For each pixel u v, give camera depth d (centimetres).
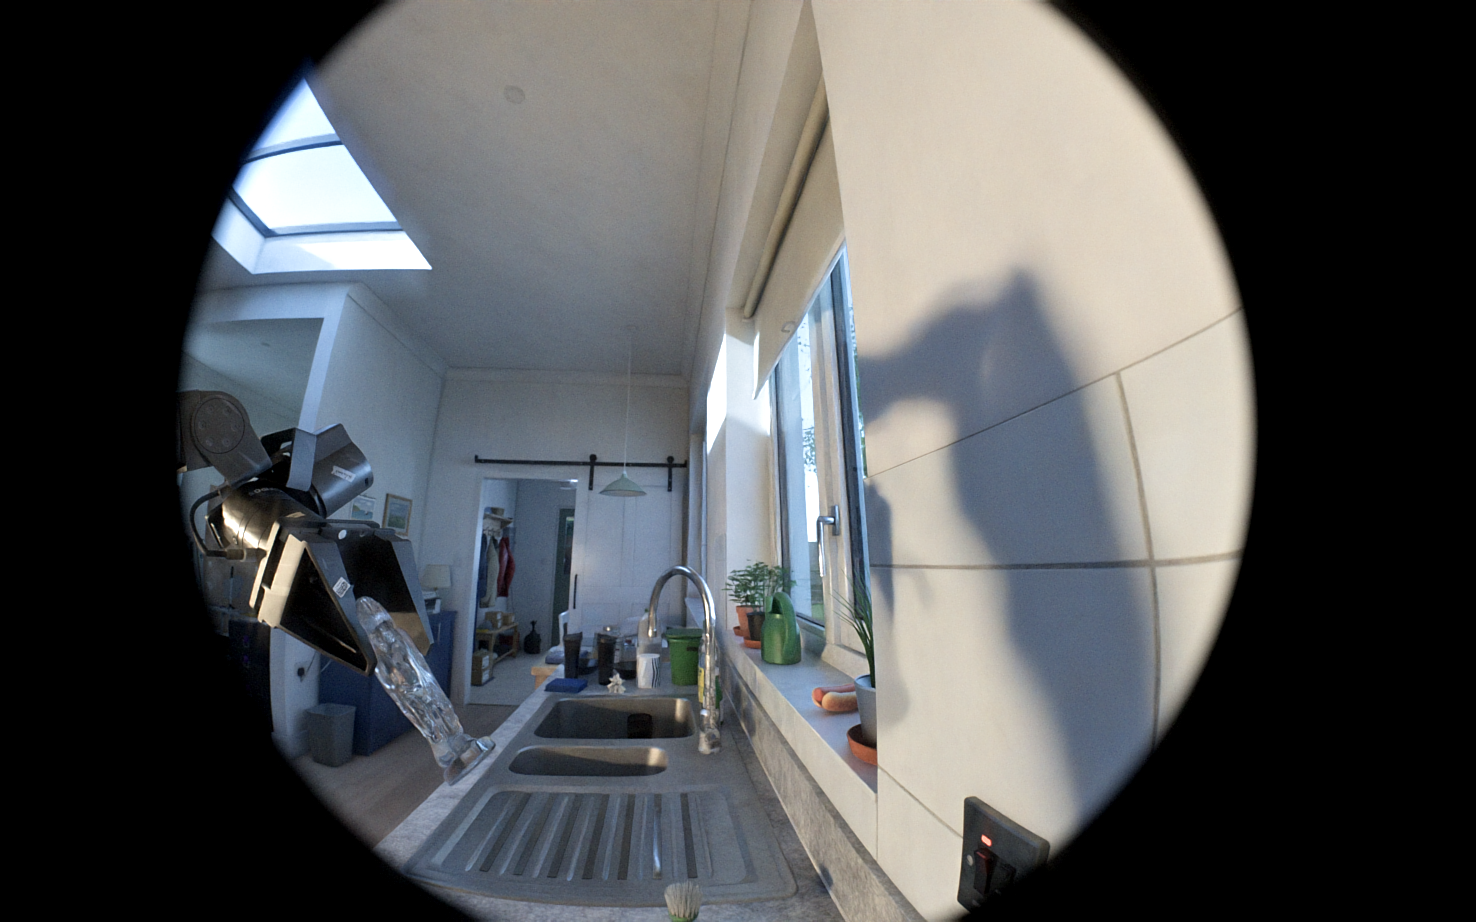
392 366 361.4
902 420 44.5
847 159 59.2
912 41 41.0
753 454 175.6
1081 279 23.8
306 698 248.3
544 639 654.4
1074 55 22.0
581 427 457.3
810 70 93.1
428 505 422.0
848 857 45.2
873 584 47.8
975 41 31.4
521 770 89.7
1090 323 23.3
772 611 115.7
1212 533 15.5
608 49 159.9
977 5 30.3
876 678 45.7
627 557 424.4
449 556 412.7
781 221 132.3
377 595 35.4
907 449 43.4
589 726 129.0
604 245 275.3
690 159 213.6
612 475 442.2
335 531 32.5
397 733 295.1
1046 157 25.8
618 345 406.9
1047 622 24.7
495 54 158.0
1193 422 16.8
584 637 331.3
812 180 111.5
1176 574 17.1
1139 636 18.7
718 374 208.8
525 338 392.6
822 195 102.7
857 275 56.1
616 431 460.1
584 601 410.5
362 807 190.4
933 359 39.3
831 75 64.7
